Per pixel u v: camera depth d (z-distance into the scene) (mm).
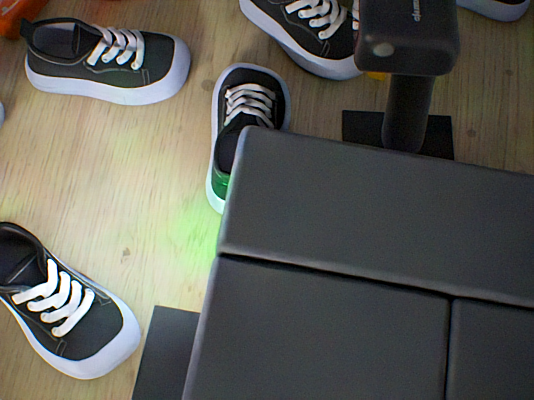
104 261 704
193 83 789
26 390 652
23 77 783
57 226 716
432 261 533
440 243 539
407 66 612
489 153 770
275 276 524
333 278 526
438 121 778
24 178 735
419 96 678
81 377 646
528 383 501
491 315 519
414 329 512
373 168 562
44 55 730
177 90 773
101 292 662
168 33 814
